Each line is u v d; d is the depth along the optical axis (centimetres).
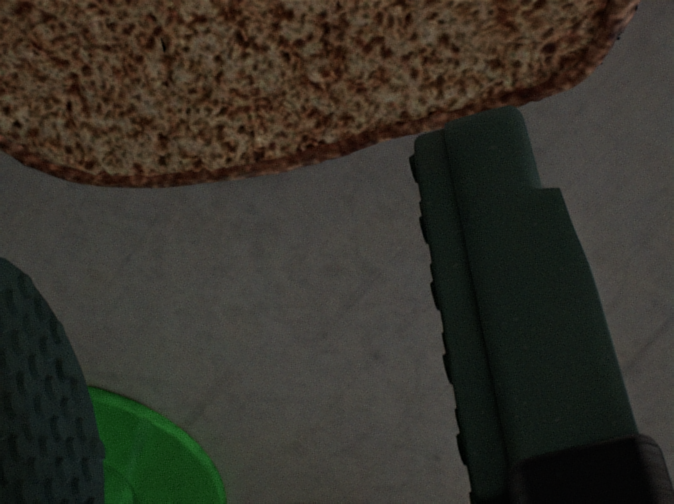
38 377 14.9
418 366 28.1
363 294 27.0
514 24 20.7
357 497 31.5
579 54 21.0
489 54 21.2
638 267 25.3
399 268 26.3
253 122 23.1
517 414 10.4
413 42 21.3
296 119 22.9
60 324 15.9
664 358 26.8
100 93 23.2
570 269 11.3
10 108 23.9
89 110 23.6
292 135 23.1
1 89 23.6
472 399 10.8
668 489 9.6
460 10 20.7
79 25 22.2
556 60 21.2
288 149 23.4
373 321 27.4
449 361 11.1
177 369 29.4
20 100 23.7
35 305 15.4
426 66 21.6
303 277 26.9
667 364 26.9
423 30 21.1
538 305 11.1
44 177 26.2
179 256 27.1
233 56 22.1
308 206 25.6
